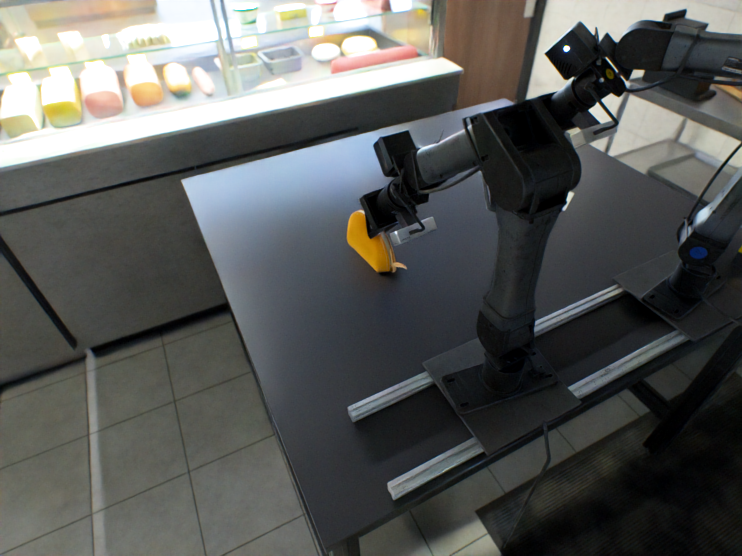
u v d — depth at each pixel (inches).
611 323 35.40
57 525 56.51
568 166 20.50
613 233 43.40
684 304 34.75
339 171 52.59
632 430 63.76
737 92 64.24
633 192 48.31
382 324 35.79
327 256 41.81
